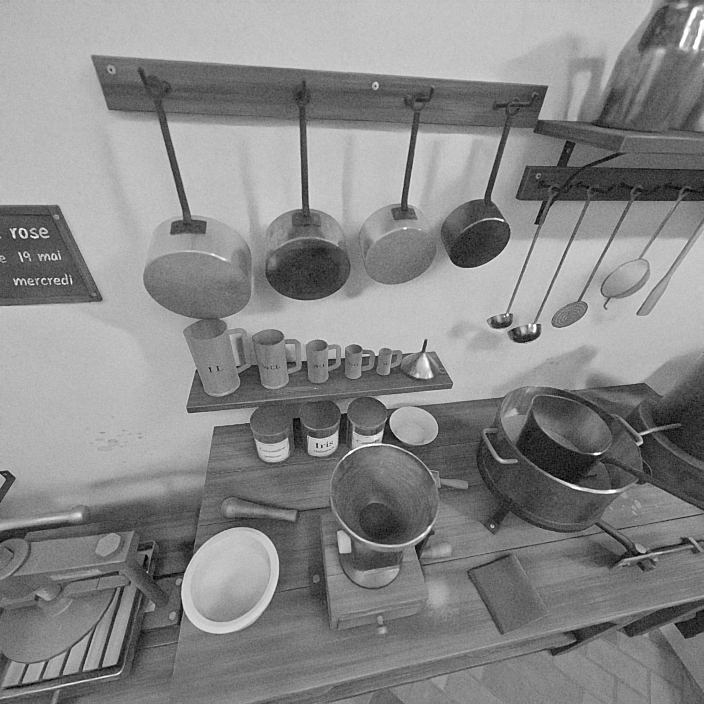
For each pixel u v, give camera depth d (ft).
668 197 2.804
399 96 2.052
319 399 3.000
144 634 2.959
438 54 2.014
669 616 4.207
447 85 2.059
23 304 2.475
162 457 3.868
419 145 2.304
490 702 4.195
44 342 2.734
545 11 1.975
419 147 2.312
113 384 3.111
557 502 2.508
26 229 2.191
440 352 3.579
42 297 2.478
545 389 3.144
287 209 2.416
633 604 2.579
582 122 2.289
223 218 2.380
